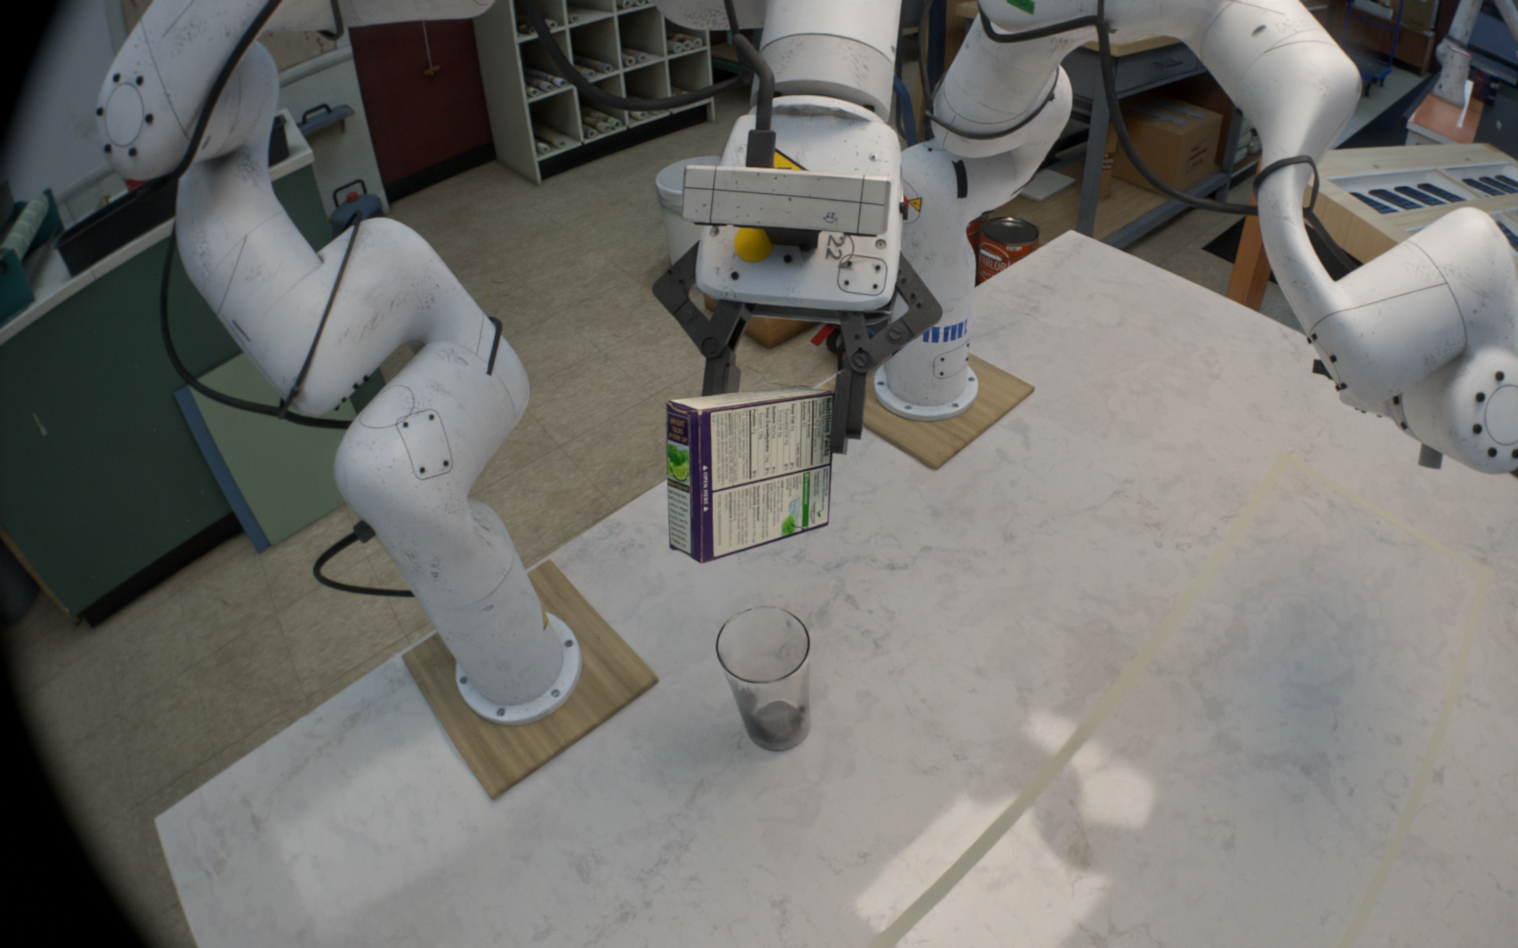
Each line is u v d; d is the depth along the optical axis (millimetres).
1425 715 615
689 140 3732
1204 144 2909
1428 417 408
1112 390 1006
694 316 404
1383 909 472
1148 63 2189
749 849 560
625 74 3845
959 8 2273
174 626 1463
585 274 2744
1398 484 865
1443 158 1681
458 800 567
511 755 599
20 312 1014
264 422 1636
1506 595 715
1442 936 436
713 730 645
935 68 2375
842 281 390
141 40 263
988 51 643
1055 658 704
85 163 1966
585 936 488
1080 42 626
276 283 405
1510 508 821
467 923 480
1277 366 1052
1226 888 515
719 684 681
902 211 400
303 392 427
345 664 1472
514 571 578
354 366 452
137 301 1275
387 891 487
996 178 813
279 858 483
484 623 557
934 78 2398
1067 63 2145
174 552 1579
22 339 1029
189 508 1567
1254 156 3460
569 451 2038
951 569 787
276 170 1442
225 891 439
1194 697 662
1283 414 971
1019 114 695
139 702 1264
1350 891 492
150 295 1299
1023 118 705
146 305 1299
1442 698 626
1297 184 408
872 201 338
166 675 1345
